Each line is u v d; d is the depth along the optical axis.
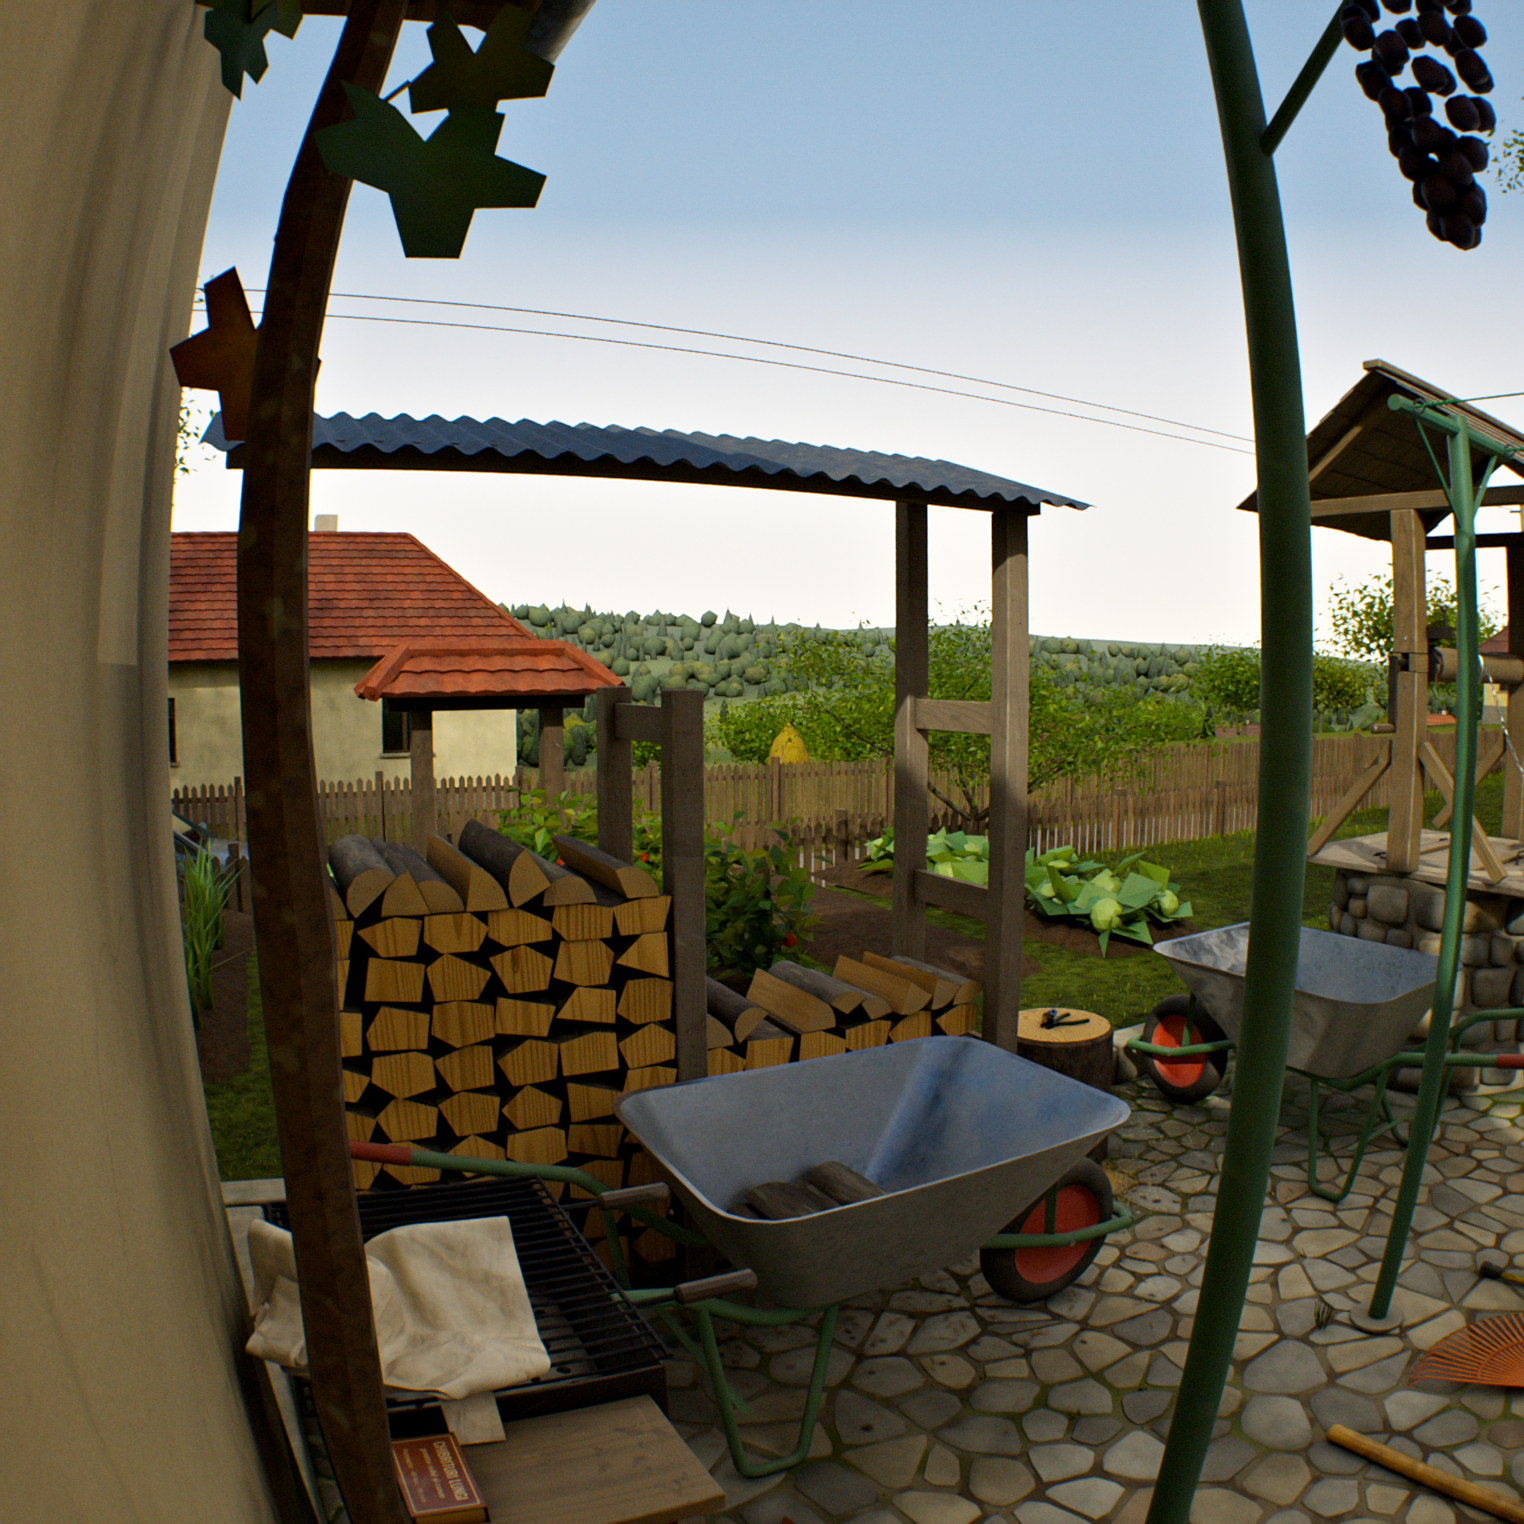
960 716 2.867
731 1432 1.632
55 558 0.414
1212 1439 1.677
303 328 0.487
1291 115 0.689
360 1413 0.526
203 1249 0.785
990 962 2.740
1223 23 0.710
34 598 0.371
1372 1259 2.265
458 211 0.371
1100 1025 3.087
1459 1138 2.867
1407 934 3.336
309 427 0.506
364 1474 0.525
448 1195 1.226
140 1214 0.496
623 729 2.575
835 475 2.267
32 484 0.350
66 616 0.450
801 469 2.247
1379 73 0.444
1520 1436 1.410
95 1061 0.451
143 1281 0.450
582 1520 0.701
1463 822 1.887
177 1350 0.495
